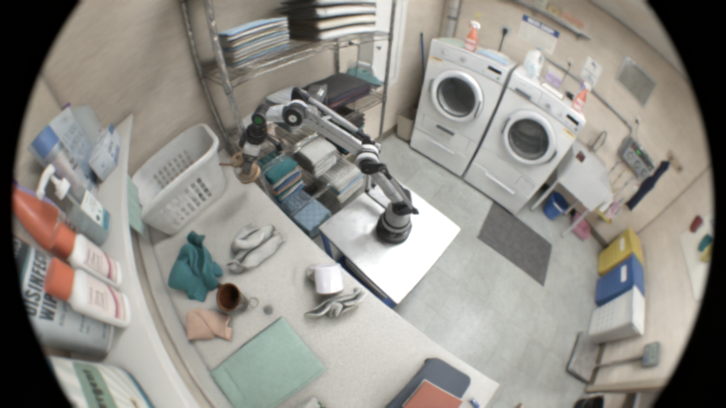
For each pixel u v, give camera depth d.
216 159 0.750
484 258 1.687
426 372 0.487
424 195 2.052
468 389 0.469
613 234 1.505
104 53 0.211
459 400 0.395
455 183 2.163
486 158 1.817
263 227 0.739
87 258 0.099
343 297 0.617
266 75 0.985
